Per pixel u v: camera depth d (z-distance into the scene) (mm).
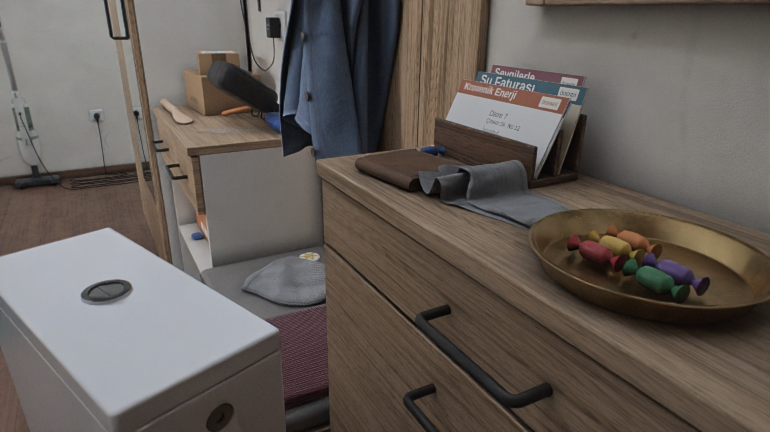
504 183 572
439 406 540
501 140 634
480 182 552
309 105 970
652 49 573
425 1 892
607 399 342
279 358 499
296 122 1097
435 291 509
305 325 1083
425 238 497
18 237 2715
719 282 391
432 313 481
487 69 812
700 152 546
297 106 1036
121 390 406
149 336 474
